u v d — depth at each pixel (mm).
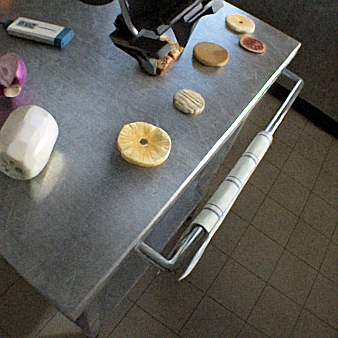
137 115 481
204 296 1240
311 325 1235
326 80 1695
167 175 431
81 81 501
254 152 502
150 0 322
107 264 349
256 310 1240
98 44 563
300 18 1557
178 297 1220
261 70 611
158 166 436
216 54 586
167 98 513
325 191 1664
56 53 531
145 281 1233
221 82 563
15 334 1022
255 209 1515
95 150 432
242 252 1378
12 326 1035
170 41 573
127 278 991
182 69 563
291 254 1413
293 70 1784
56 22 585
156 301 1196
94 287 333
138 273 1007
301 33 1609
